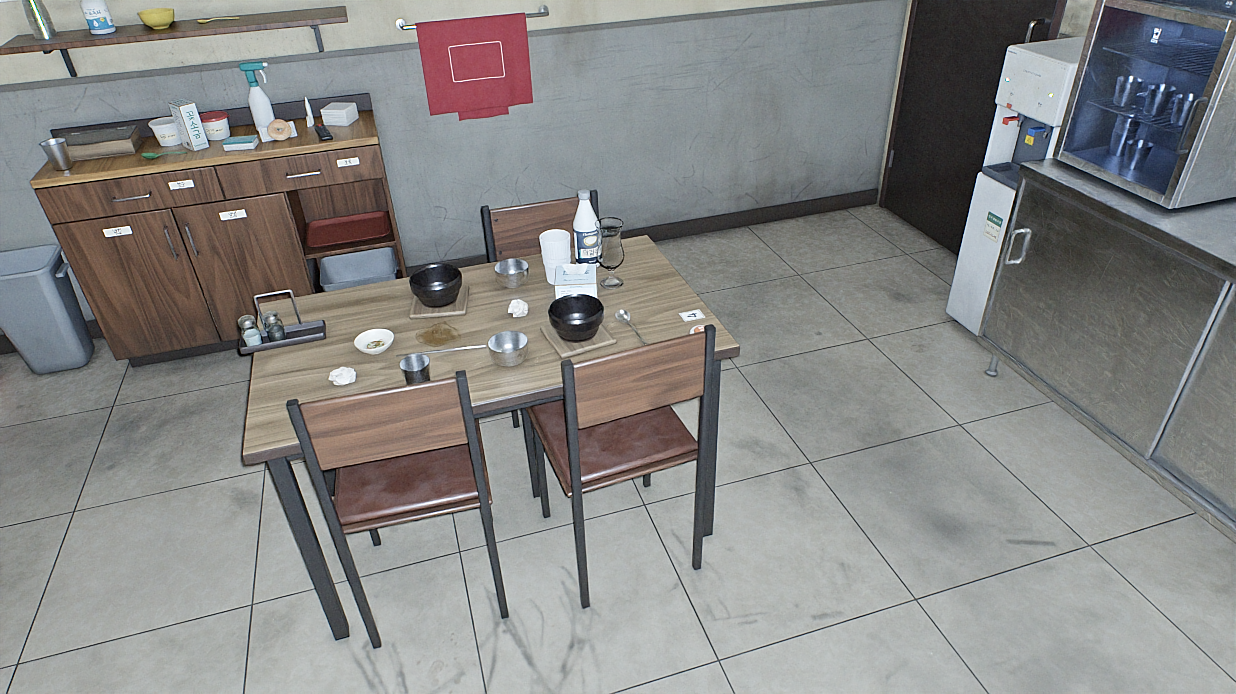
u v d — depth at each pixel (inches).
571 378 68.18
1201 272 83.08
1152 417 92.30
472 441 70.81
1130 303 92.13
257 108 121.08
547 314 84.97
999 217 116.69
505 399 73.04
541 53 135.51
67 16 112.86
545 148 144.74
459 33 126.63
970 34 136.85
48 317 123.65
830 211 171.48
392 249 142.21
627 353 69.38
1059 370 104.62
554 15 132.96
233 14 118.88
